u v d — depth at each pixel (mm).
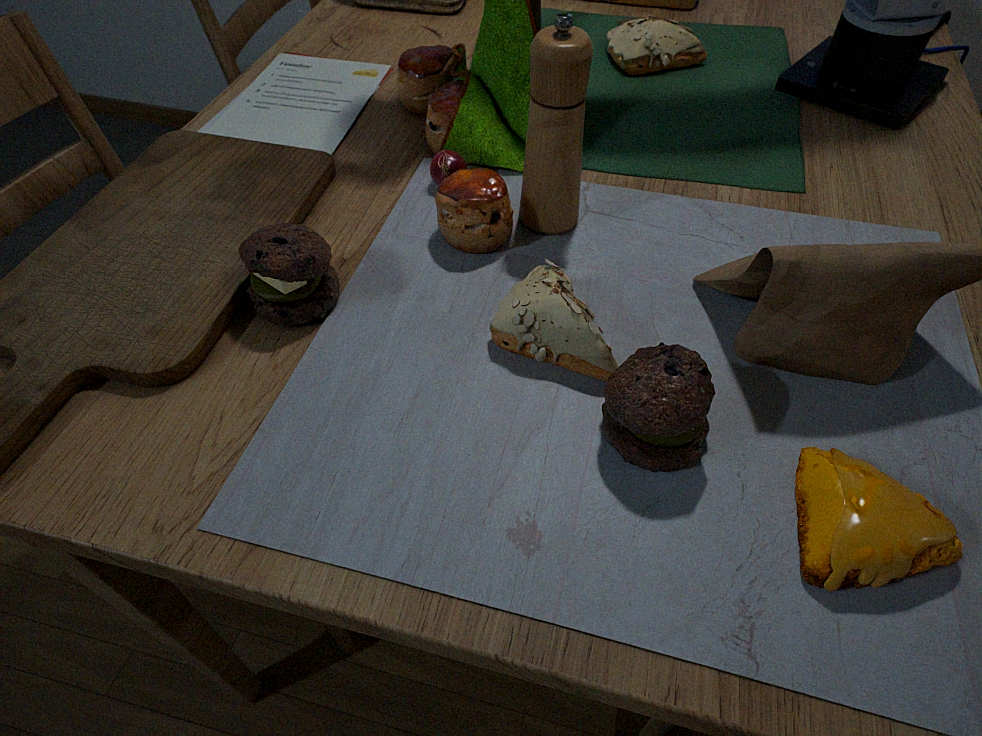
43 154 2017
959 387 482
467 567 392
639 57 777
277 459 441
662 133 711
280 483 430
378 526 409
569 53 476
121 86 2077
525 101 646
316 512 416
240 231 574
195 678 1046
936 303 538
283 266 481
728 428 458
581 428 458
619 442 431
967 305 538
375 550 399
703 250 583
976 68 1437
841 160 676
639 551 399
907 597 381
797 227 604
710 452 445
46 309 511
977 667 357
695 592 382
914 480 431
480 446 448
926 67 769
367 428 458
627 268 567
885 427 458
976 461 441
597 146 695
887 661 359
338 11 919
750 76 793
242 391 481
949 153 683
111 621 1104
